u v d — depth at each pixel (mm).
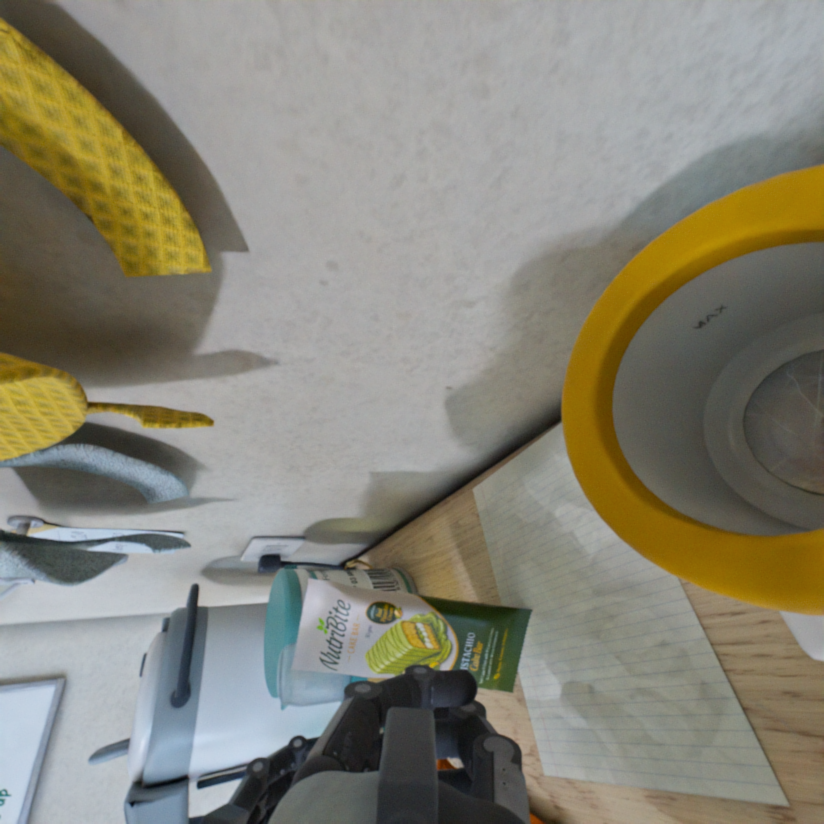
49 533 446
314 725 559
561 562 318
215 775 520
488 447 403
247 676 543
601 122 156
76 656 904
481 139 155
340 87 136
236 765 522
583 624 293
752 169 181
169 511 440
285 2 117
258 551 598
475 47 131
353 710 163
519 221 188
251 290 202
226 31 120
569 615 304
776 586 99
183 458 342
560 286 227
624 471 145
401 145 154
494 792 149
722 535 111
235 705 522
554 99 147
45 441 184
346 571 507
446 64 134
